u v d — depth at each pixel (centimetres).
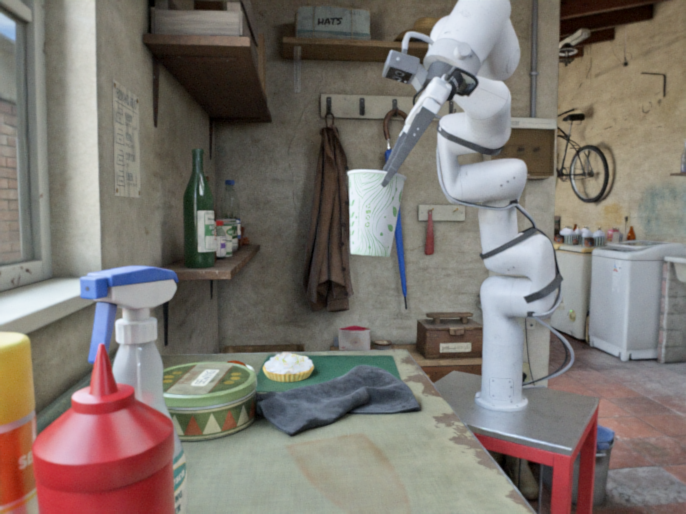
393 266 229.8
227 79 143.9
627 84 515.8
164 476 30.3
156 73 122.0
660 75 467.0
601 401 326.4
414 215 228.9
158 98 126.2
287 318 226.5
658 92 470.3
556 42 229.5
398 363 107.6
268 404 76.6
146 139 116.2
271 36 215.6
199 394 70.4
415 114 71.1
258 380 95.6
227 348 216.7
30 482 32.9
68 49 87.5
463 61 67.4
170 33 115.9
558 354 437.1
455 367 206.8
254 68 132.9
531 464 244.1
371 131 223.7
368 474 61.6
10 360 31.4
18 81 83.8
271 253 223.3
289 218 222.9
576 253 479.4
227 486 58.6
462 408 120.1
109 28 92.2
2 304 64.0
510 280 118.1
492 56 73.5
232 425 72.2
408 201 228.1
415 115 65.7
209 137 200.5
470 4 68.4
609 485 224.3
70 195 89.6
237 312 223.8
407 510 54.0
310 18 196.9
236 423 72.8
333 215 209.9
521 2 226.2
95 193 90.1
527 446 104.1
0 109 324.4
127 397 30.0
